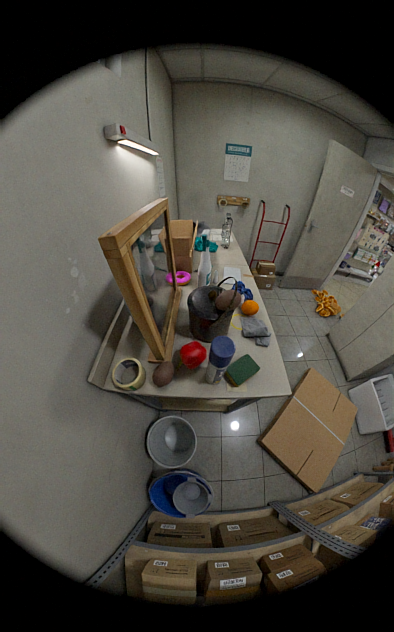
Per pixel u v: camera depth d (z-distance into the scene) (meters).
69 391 0.290
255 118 0.768
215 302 0.395
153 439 0.775
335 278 2.483
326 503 0.482
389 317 0.753
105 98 0.150
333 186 0.964
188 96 0.619
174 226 0.858
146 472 0.723
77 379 0.322
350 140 0.596
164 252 0.489
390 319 0.743
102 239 0.159
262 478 0.790
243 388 0.412
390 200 1.108
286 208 1.540
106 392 0.447
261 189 1.408
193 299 0.447
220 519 0.571
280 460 0.799
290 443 0.859
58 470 0.196
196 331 0.487
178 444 0.969
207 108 0.734
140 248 0.287
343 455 0.775
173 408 0.961
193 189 1.475
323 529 0.240
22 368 0.178
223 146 1.070
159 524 0.522
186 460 0.655
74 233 0.283
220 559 0.236
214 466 0.871
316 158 0.961
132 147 0.419
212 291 0.422
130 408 0.619
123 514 0.372
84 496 0.235
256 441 0.969
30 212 0.157
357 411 0.952
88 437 0.327
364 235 1.941
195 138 1.013
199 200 1.579
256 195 1.474
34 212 0.165
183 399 1.001
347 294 2.157
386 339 0.778
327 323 1.712
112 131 0.242
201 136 0.994
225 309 0.390
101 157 0.283
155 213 0.294
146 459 0.753
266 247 2.021
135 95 0.248
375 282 0.874
